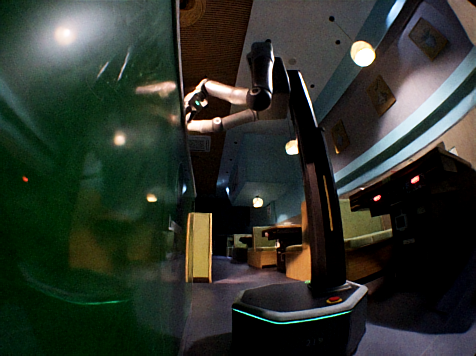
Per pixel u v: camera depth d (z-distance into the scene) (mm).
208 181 8985
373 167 2217
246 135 5135
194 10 1480
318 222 608
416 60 1236
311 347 303
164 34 233
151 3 152
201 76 3446
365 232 1811
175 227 492
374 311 576
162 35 225
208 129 1121
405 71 1464
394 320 399
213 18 2320
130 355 110
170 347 282
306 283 694
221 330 691
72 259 78
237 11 2214
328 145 3420
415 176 693
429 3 629
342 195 2885
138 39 153
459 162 595
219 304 1134
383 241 1215
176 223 510
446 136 1003
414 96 1406
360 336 331
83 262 90
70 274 72
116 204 153
